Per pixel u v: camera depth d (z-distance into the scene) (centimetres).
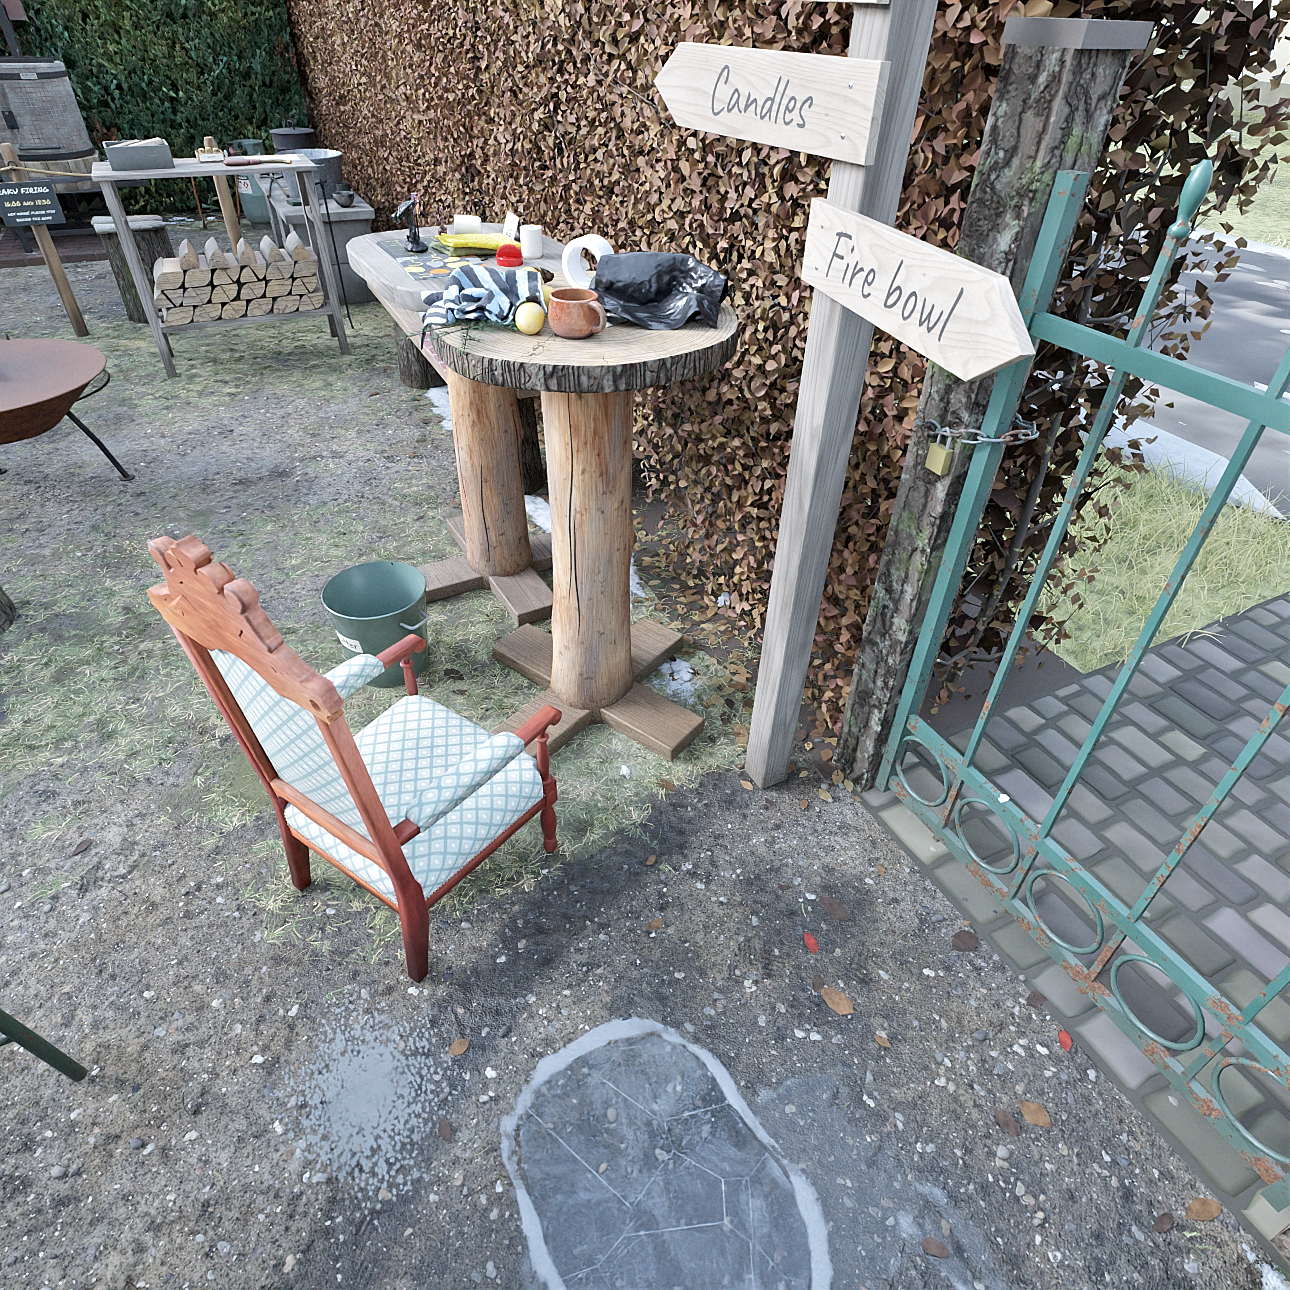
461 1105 143.2
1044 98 112.9
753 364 204.6
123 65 602.9
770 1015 157.3
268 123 659.4
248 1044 150.5
